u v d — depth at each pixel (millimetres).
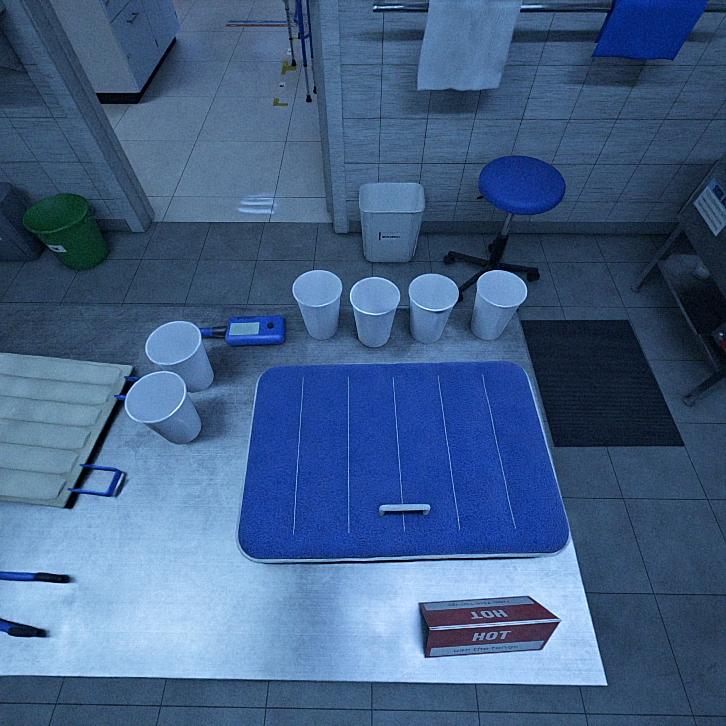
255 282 2082
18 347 790
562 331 1902
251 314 832
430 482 597
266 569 581
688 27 1356
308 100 3049
